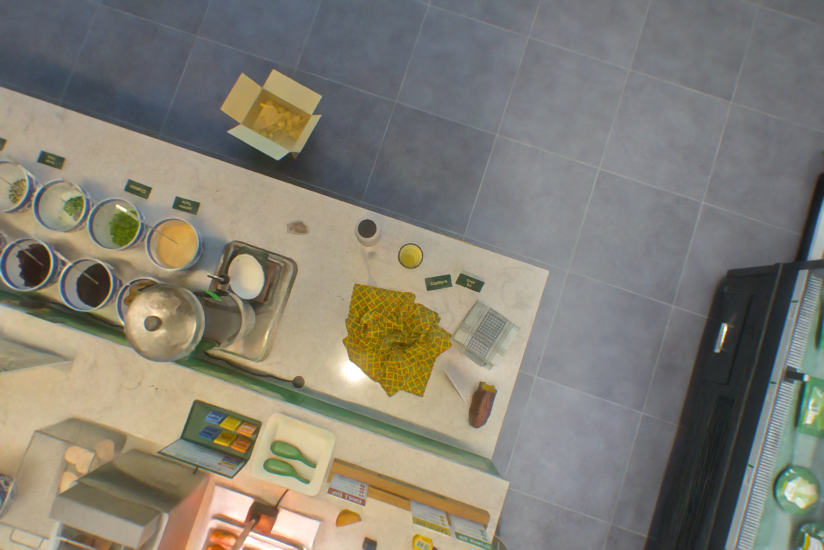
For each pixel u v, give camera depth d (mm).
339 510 1326
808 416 1665
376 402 1349
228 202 1394
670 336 2177
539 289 1374
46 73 2275
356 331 1346
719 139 2249
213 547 1289
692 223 2218
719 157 2242
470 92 2267
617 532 2111
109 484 1107
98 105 2263
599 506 2119
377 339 1320
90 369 1159
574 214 2221
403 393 1351
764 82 2271
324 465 1122
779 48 2284
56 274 1306
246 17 2297
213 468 1031
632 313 2186
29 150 1406
